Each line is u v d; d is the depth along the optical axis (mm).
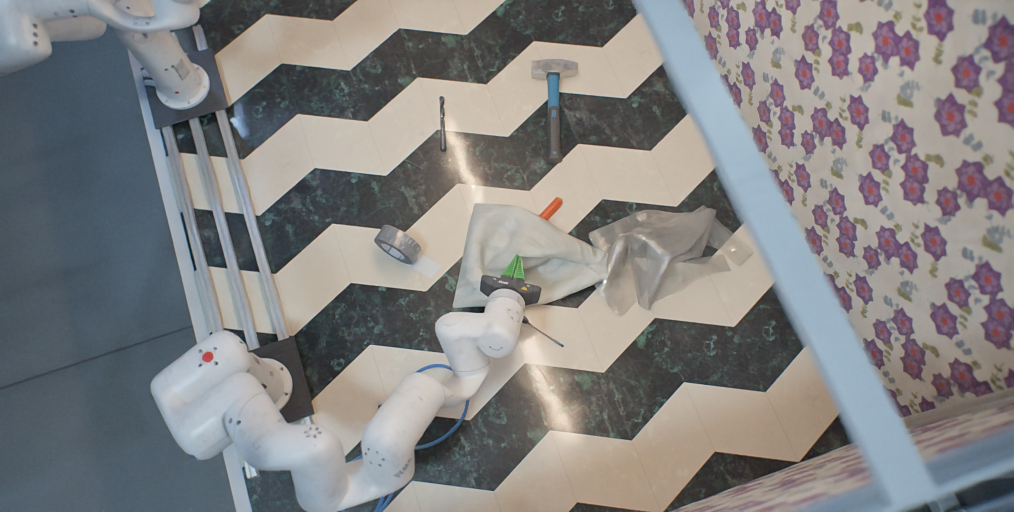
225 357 1321
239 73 1893
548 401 1625
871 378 605
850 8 1199
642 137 1825
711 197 1773
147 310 2510
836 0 1225
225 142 1809
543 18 1935
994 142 1010
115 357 2461
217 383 1324
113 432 2385
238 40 1924
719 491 1563
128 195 2643
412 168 1805
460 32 1925
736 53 1589
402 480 1254
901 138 1184
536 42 1913
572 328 1676
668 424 1607
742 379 1636
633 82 1873
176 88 1776
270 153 1822
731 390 1629
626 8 1942
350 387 1640
